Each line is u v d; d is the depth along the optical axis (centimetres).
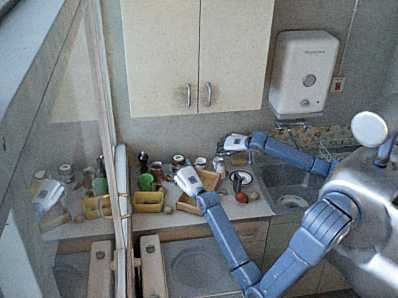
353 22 190.7
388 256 110.1
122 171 184.8
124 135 204.4
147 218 181.7
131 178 207.3
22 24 38.7
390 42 201.0
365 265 115.2
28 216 28.3
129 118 199.0
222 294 156.1
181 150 216.7
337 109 219.8
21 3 46.1
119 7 166.9
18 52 31.8
